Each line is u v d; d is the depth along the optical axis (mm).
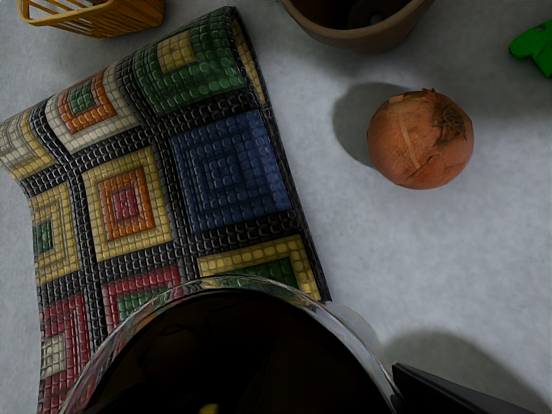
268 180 331
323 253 322
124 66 371
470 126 246
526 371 261
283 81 355
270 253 319
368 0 322
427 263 288
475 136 284
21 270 477
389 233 301
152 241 372
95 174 412
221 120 349
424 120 233
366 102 321
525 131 271
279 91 356
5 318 474
